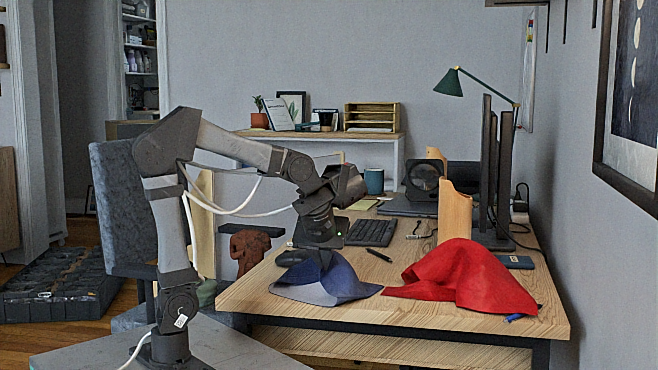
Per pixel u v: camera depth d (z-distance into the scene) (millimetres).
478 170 2597
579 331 1242
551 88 1866
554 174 1722
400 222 1997
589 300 1149
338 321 1244
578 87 1364
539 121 2189
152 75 7813
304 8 3542
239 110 3715
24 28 4002
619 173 893
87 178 5837
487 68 3371
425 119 3483
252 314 1283
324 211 1153
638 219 829
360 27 3489
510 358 1211
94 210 5768
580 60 1350
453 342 1231
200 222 2430
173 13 3719
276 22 3589
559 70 1696
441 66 3422
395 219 1947
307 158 1123
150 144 1018
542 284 1366
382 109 3478
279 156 1108
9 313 3131
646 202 710
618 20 945
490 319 1158
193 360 1111
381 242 1677
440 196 1504
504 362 1215
